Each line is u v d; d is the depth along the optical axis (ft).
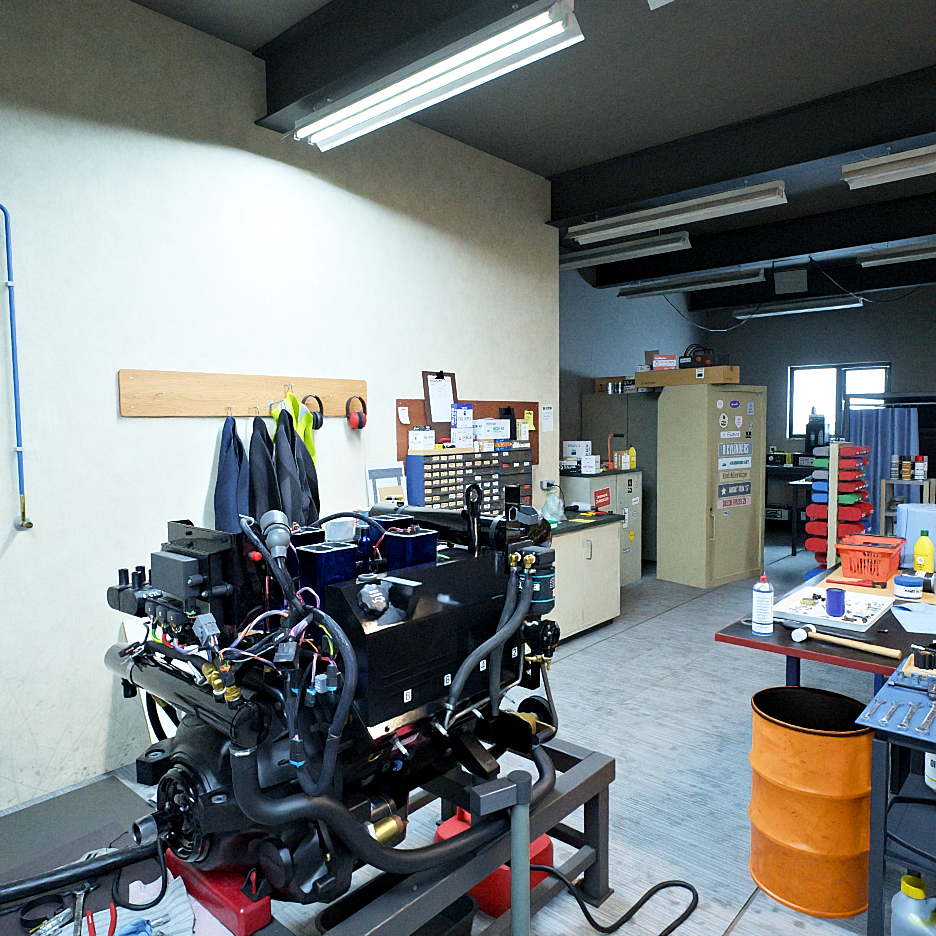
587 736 11.296
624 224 16.305
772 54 11.859
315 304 12.725
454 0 8.991
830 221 21.158
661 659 14.873
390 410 14.160
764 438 22.515
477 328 16.039
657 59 11.983
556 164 16.857
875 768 5.287
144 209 10.411
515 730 6.650
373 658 4.964
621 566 21.359
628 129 14.866
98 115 9.893
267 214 11.935
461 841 5.543
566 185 17.627
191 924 4.996
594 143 15.600
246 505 11.321
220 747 5.014
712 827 8.747
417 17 9.436
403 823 5.435
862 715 5.380
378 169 13.707
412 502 14.430
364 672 4.953
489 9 8.499
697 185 15.413
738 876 7.807
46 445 9.552
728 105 13.776
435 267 14.966
